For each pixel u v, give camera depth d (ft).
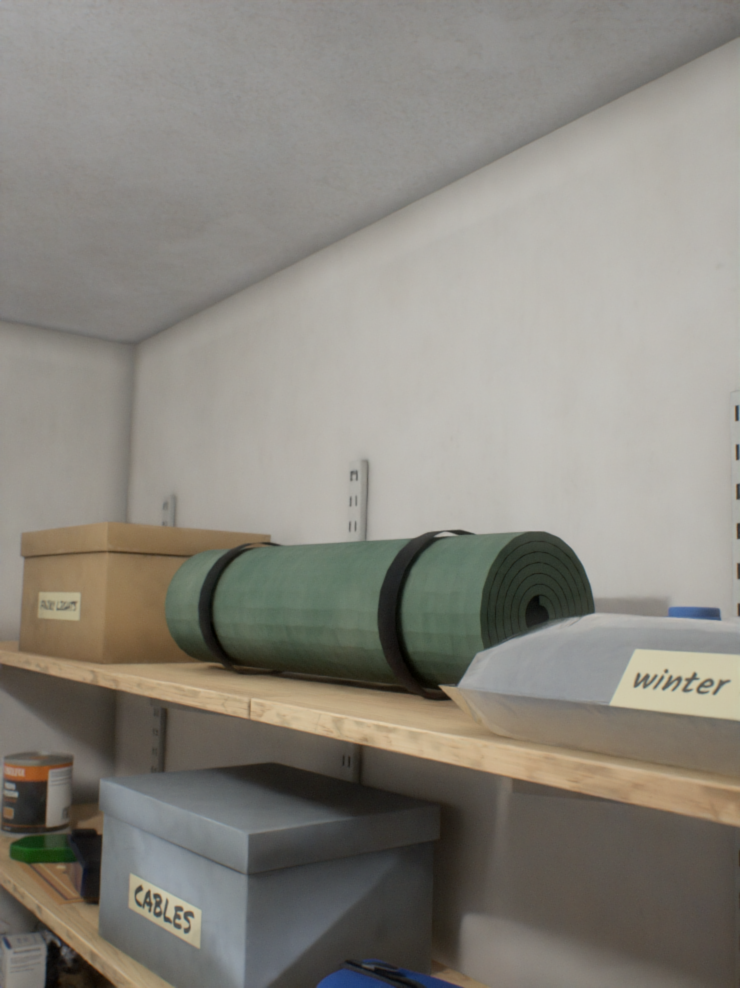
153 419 5.757
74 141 3.381
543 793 1.957
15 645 5.009
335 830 2.930
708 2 2.516
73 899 3.854
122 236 4.259
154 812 3.166
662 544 2.739
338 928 2.932
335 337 4.212
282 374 4.559
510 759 1.782
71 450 5.810
